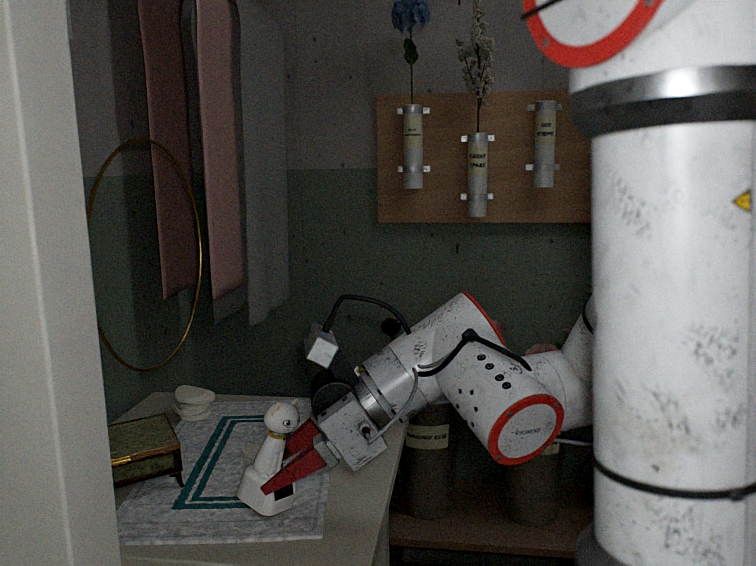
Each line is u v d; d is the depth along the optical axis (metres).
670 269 0.322
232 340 1.587
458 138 1.567
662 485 0.337
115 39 1.048
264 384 1.789
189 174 1.209
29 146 0.422
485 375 0.590
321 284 1.710
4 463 0.465
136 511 0.731
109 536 0.522
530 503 1.487
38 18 0.429
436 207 1.607
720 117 0.305
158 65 1.083
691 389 0.325
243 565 0.636
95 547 0.503
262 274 1.729
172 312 1.262
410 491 1.539
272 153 1.663
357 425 0.627
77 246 0.475
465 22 1.533
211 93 1.077
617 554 0.362
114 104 1.047
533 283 1.627
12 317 0.441
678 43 0.298
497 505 1.596
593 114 0.336
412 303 1.683
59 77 0.452
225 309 1.538
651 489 0.339
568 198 1.556
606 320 0.354
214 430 0.949
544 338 1.649
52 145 0.445
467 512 1.566
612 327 0.350
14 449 0.461
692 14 0.294
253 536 0.678
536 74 1.532
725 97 0.298
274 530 0.688
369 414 0.658
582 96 0.340
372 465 0.841
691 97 0.300
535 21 0.365
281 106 1.636
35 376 0.447
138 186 1.126
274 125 1.648
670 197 0.318
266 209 1.693
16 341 0.444
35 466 0.461
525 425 0.570
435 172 1.591
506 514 1.555
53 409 0.451
